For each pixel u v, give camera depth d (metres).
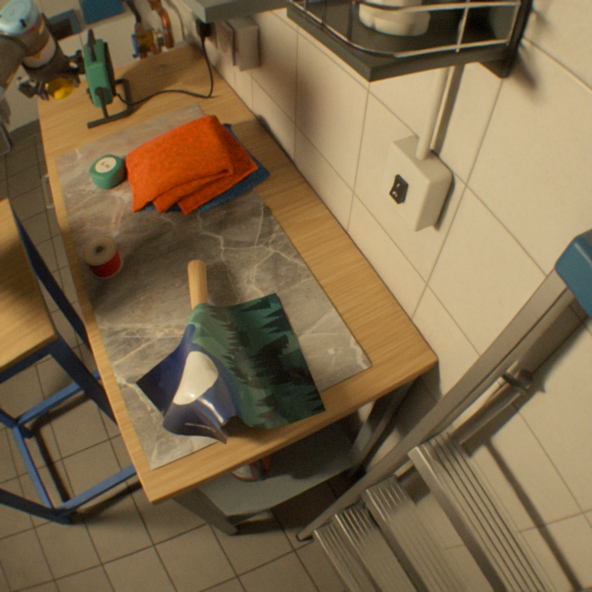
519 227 0.459
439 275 0.641
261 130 1.011
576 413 0.465
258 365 0.714
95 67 0.914
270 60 0.843
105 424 1.549
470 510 0.558
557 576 0.580
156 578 1.271
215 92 1.095
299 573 1.303
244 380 0.685
